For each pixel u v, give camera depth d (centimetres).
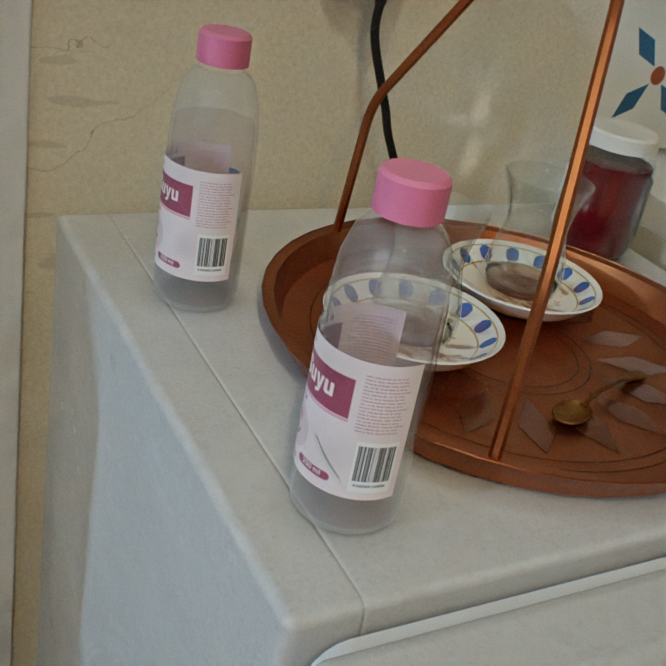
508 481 51.7
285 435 52.8
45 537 85.4
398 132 87.0
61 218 72.4
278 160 82.9
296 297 66.8
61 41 70.1
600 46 48.1
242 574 44.8
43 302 79.5
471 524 48.8
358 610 42.6
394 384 42.2
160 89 75.2
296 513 47.2
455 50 85.5
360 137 69.7
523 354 48.0
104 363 63.6
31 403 83.7
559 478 50.8
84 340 67.9
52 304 80.0
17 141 70.9
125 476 61.1
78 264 67.9
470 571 45.7
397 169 40.3
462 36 85.1
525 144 94.4
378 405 42.6
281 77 79.3
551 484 51.3
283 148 82.6
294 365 59.4
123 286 64.5
